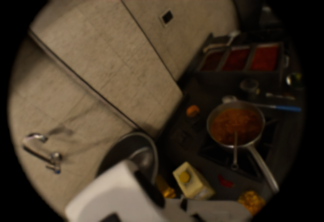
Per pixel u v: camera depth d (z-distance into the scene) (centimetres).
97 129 71.5
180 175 41.6
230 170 52.2
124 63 60.3
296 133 44.9
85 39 48.0
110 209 7.3
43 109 53.5
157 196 8.6
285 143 45.8
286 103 54.8
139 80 66.9
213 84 88.3
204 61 95.5
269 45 68.4
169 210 7.8
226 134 53.5
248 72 64.5
